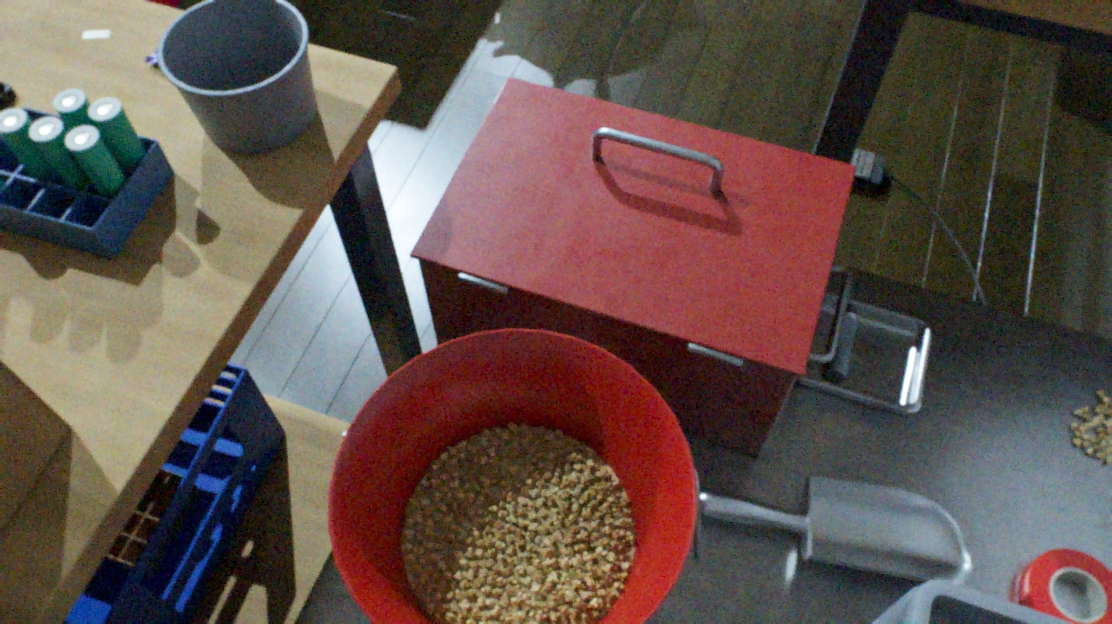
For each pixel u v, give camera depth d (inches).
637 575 21.92
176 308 24.09
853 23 73.81
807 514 28.35
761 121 68.16
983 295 59.83
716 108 68.90
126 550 40.83
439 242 27.83
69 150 24.00
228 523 41.73
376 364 57.37
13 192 25.12
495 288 27.10
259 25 27.32
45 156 23.93
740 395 27.65
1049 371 32.29
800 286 26.89
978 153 66.36
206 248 25.13
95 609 40.71
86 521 21.01
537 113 30.66
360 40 73.10
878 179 63.68
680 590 28.30
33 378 23.01
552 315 27.72
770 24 73.80
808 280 27.01
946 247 61.90
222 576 41.65
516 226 28.14
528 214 28.38
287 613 40.75
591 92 69.87
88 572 21.08
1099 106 68.76
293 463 44.56
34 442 21.01
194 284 24.49
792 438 30.99
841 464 30.48
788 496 29.90
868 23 29.25
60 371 23.11
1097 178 65.04
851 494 29.25
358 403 55.93
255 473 43.15
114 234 24.66
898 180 65.05
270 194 26.13
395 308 36.80
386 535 22.40
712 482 30.17
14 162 26.32
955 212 63.49
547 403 24.12
